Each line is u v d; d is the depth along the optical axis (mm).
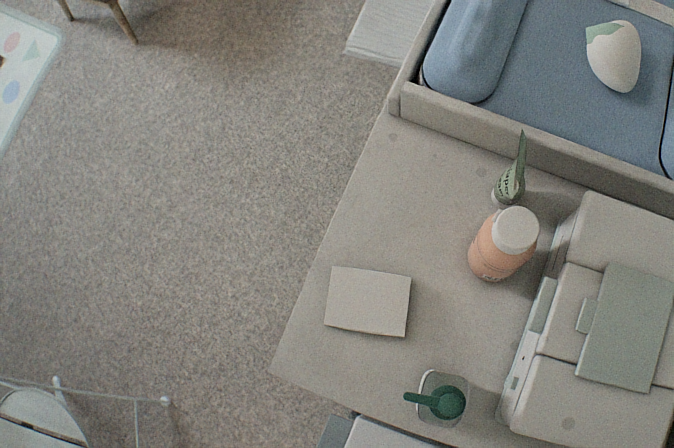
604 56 661
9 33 1678
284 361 560
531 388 472
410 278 609
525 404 465
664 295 515
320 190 1575
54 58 1658
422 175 678
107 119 1587
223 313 1380
